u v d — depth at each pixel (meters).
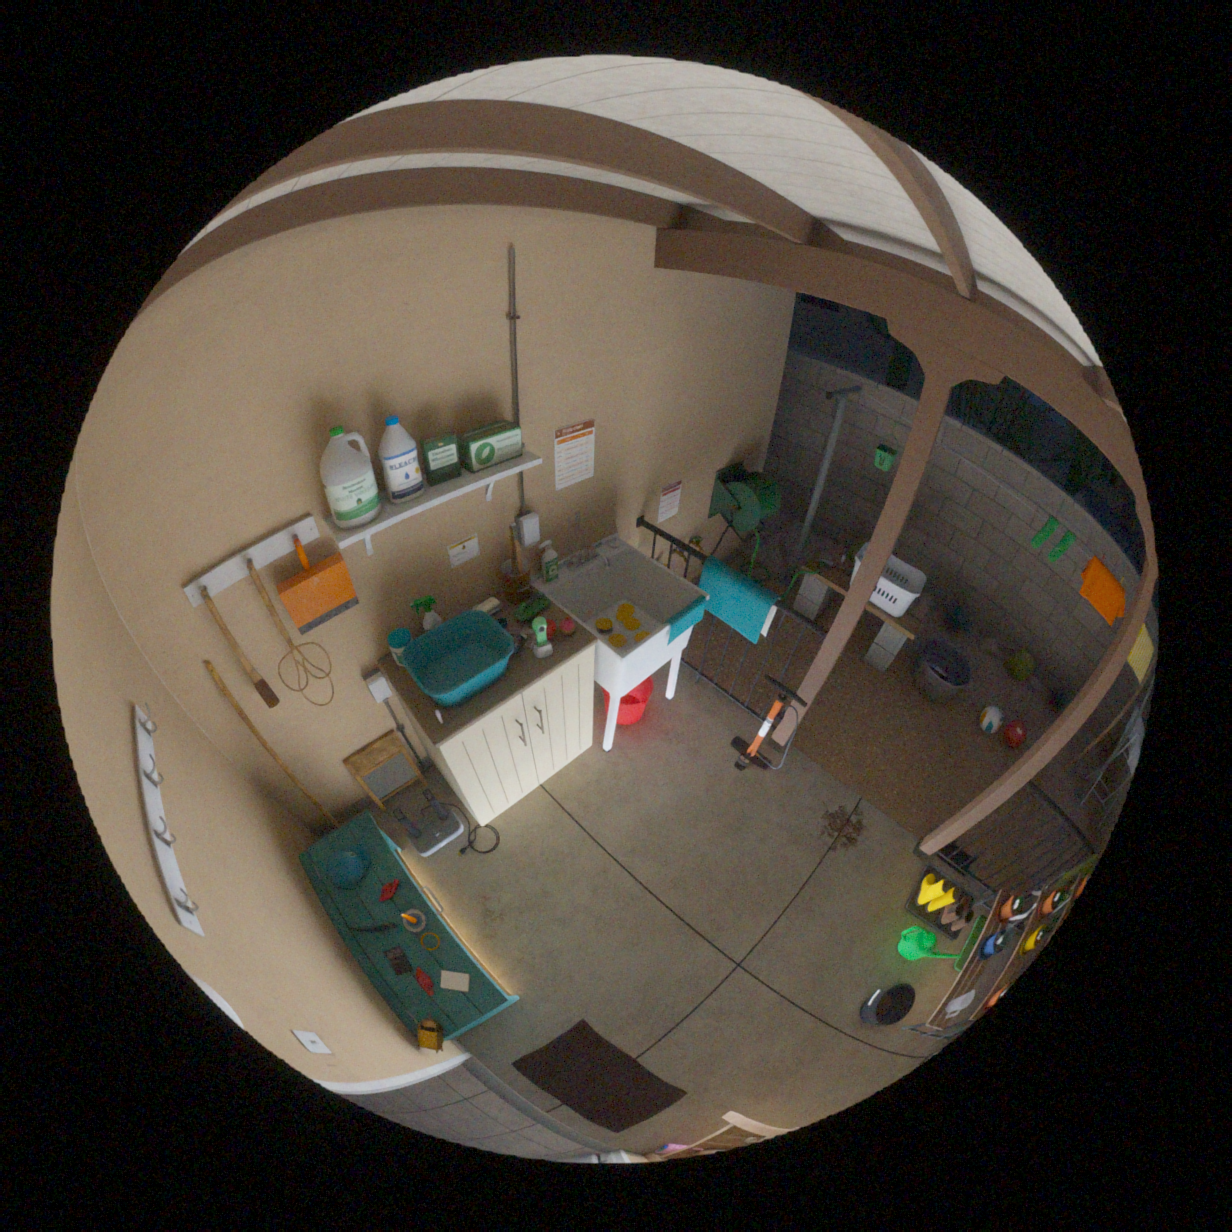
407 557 1.574
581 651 1.799
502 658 1.557
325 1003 0.688
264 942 0.677
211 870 0.680
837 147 0.369
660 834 2.098
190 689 1.086
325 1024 0.579
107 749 0.442
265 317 0.765
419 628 1.791
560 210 1.144
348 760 1.809
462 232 1.002
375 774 1.959
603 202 1.161
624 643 2.312
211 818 0.875
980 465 2.630
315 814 1.816
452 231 0.979
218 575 1.026
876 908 1.703
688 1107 0.984
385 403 1.199
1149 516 0.389
